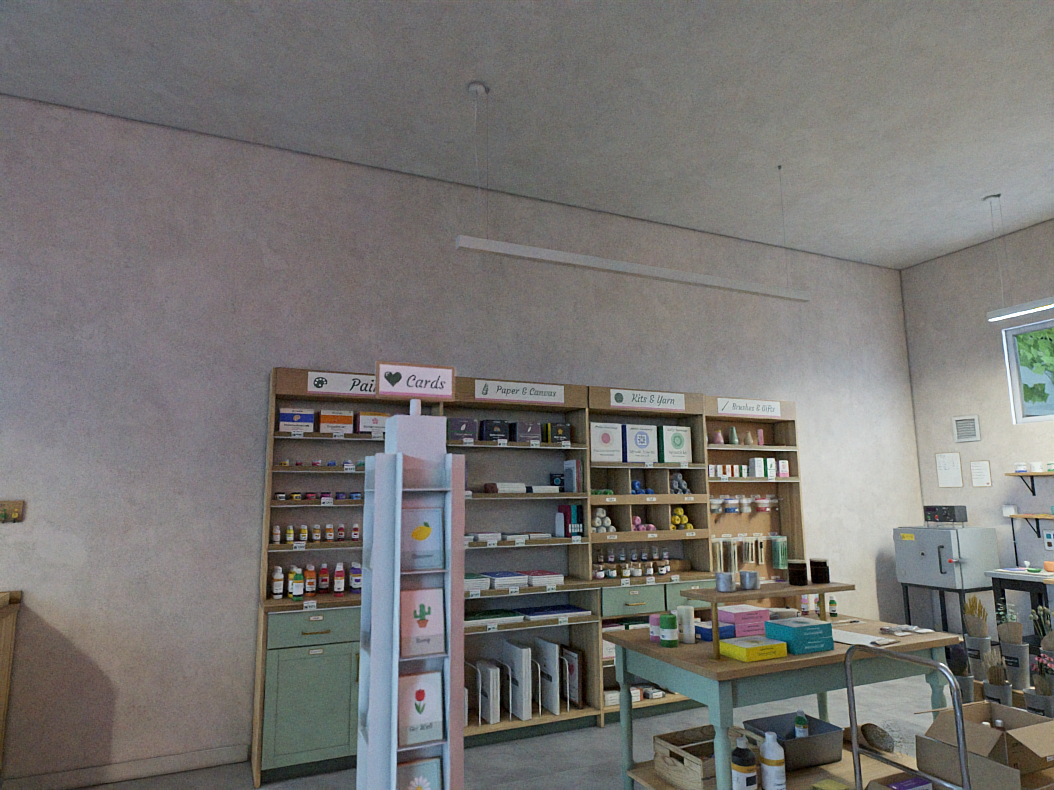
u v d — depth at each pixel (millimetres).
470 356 4454
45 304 3490
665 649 2600
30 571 3306
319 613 3447
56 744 3253
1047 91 3600
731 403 5014
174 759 3436
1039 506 5253
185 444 3671
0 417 3343
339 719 3416
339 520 3947
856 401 5950
